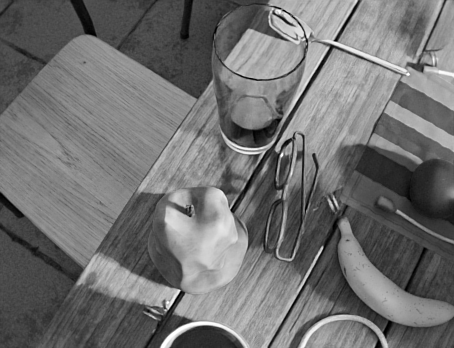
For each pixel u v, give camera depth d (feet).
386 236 1.725
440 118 1.870
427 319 1.526
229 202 1.758
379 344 1.625
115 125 2.861
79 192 2.733
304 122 1.857
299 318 1.635
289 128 1.848
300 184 1.781
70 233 2.660
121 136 2.840
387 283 1.556
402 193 1.772
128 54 4.722
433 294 1.659
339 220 1.705
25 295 3.993
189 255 1.354
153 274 1.676
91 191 2.736
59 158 2.794
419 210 1.670
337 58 1.947
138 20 4.853
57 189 2.737
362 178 1.789
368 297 1.550
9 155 2.797
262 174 1.791
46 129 2.850
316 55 1.949
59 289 4.019
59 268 4.056
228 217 1.382
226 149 1.819
